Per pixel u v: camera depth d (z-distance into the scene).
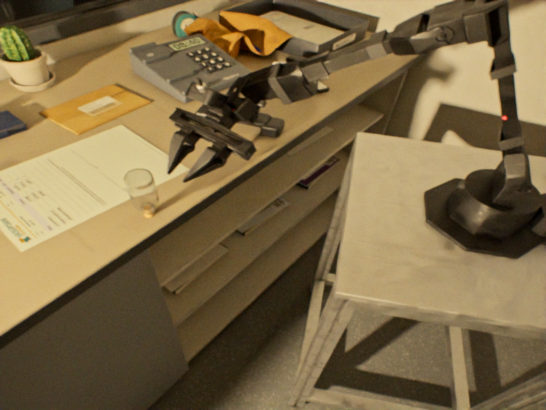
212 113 0.645
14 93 0.905
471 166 0.871
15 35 0.829
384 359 1.378
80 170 0.729
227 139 0.692
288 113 0.900
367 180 0.821
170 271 0.889
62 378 0.705
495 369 1.371
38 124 0.825
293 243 1.584
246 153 0.644
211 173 0.742
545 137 1.172
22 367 0.602
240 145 0.643
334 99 0.953
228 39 1.069
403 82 1.318
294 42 1.075
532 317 0.611
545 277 0.666
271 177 1.131
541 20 0.999
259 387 1.292
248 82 0.671
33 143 0.780
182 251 0.930
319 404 1.264
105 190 0.695
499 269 0.674
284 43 1.096
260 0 1.267
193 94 0.581
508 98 0.558
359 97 0.980
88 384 0.790
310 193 1.436
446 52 1.179
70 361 0.694
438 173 0.848
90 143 0.787
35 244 0.605
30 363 0.612
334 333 0.751
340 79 1.026
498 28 0.491
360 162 0.862
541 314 0.616
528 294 0.641
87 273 0.574
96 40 1.073
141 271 0.705
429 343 1.428
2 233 0.619
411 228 0.731
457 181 0.819
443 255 0.690
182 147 0.664
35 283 0.559
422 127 1.384
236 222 1.003
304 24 1.249
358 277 0.649
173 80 0.901
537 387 0.832
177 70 0.935
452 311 0.612
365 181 0.818
